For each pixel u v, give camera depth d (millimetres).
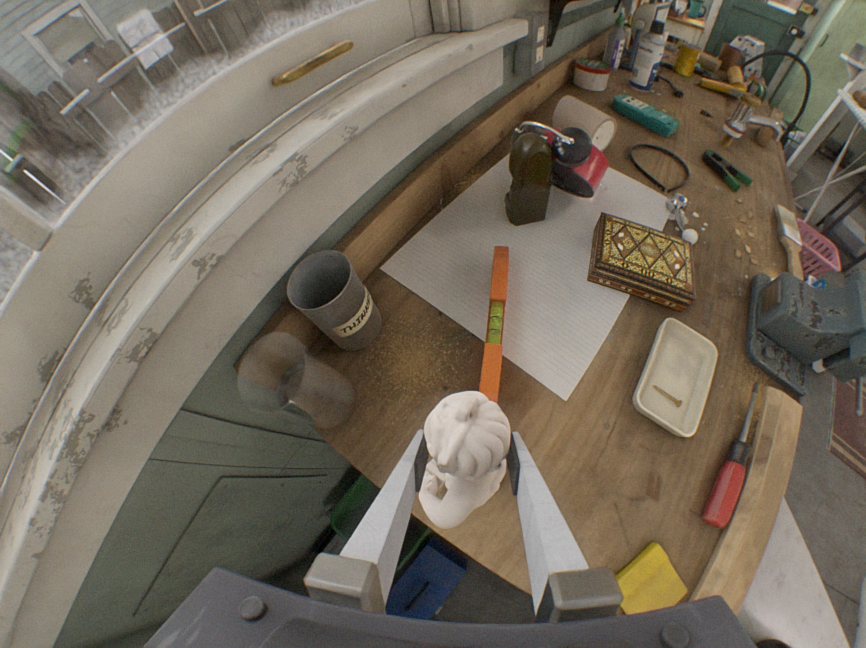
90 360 151
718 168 403
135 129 146
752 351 270
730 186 389
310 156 208
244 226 195
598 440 283
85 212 137
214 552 414
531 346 335
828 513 657
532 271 374
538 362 326
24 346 126
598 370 312
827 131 947
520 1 322
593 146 311
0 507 112
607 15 612
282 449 467
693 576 202
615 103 503
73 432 132
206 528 371
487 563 252
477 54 277
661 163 434
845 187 1343
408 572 873
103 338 156
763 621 188
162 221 212
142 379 199
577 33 531
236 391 328
